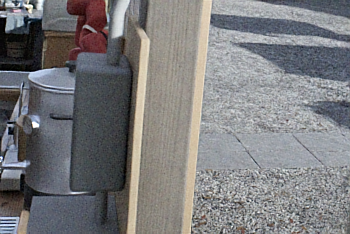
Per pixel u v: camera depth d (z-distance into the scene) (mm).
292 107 6159
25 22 3225
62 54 3143
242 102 6121
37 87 1446
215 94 6335
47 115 1442
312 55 9679
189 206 1450
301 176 4191
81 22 2602
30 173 1475
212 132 4978
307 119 5749
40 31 5526
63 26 3176
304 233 3290
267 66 8343
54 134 1444
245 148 4662
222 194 3716
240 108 5887
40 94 1445
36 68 5547
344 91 7129
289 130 5301
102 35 2238
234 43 10088
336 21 15790
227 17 13821
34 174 1465
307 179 4130
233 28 11960
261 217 3448
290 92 6864
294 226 3373
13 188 1776
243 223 3343
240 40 10466
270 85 7094
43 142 1449
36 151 1458
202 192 3695
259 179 4026
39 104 1448
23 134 1834
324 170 4354
